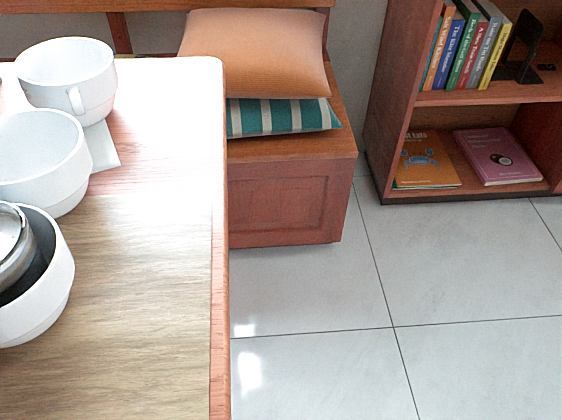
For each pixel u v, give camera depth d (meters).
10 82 0.692
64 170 0.452
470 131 1.653
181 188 0.544
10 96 0.667
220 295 0.445
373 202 1.566
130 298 0.440
